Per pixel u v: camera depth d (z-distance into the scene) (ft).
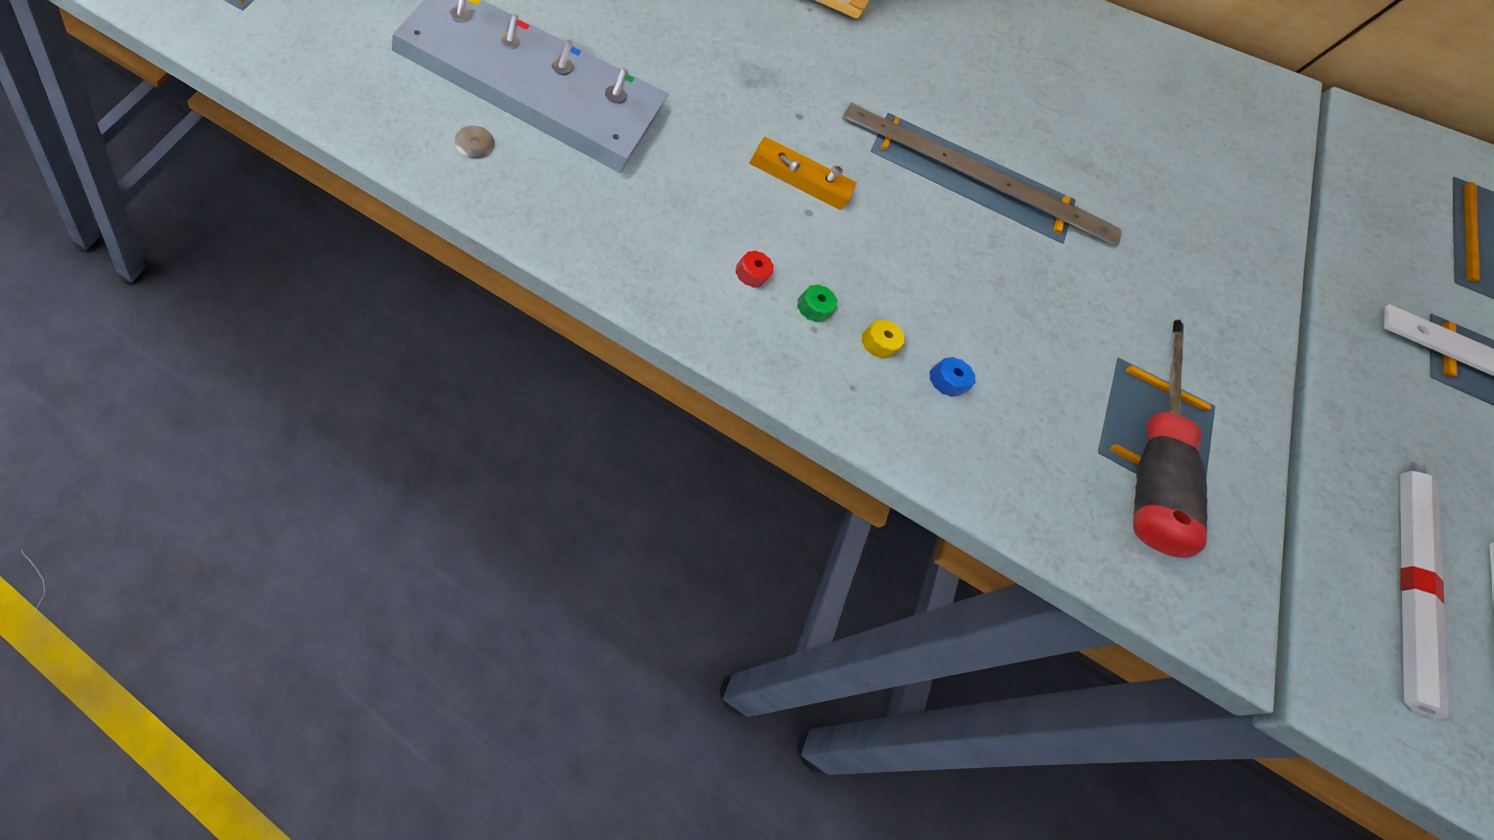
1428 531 2.012
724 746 3.976
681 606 4.292
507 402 4.841
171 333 5.000
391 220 4.526
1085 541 2.010
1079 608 1.966
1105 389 2.217
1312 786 3.315
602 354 4.161
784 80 2.758
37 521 4.408
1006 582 3.649
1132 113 2.730
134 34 2.774
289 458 4.629
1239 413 2.196
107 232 4.735
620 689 4.085
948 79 2.784
